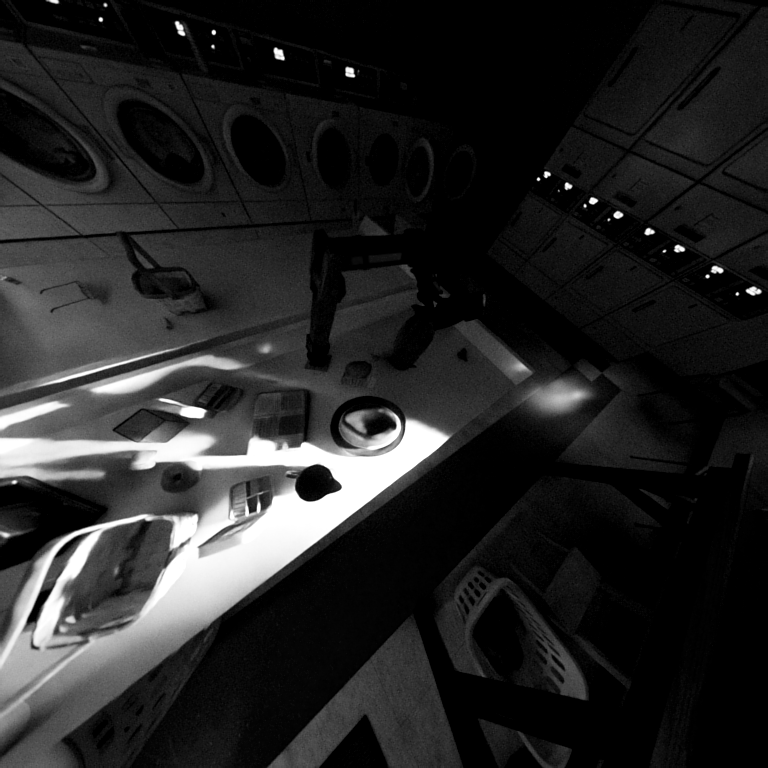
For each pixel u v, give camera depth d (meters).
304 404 0.602
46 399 0.442
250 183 1.713
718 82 1.213
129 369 0.531
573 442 1.700
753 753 0.388
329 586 1.001
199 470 0.482
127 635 0.359
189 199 1.621
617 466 1.667
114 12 1.154
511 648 0.903
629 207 1.738
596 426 1.833
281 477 0.518
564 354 2.252
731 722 0.403
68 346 0.573
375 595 1.017
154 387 0.534
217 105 1.317
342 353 0.739
